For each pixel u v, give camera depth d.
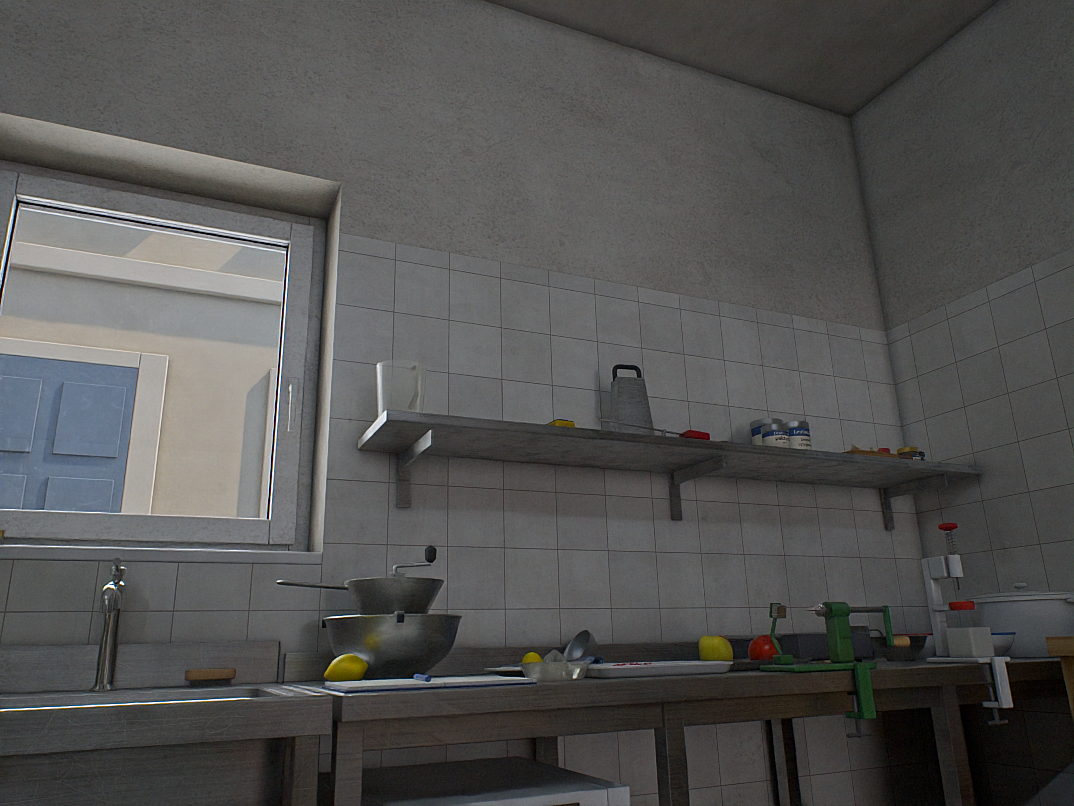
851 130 3.091
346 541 1.859
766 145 2.861
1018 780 2.251
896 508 2.620
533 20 2.564
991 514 2.404
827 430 2.590
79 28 1.941
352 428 1.940
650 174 2.587
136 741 1.039
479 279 2.206
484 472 2.051
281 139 2.081
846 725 2.297
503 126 2.394
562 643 2.009
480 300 2.189
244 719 1.097
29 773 1.019
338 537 1.854
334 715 1.193
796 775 2.100
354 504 1.891
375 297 2.062
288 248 2.236
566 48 2.590
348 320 2.014
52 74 1.883
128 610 1.639
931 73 2.772
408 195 2.191
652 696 1.360
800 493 2.469
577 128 2.513
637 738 2.021
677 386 2.387
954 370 2.569
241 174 2.069
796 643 1.888
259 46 2.130
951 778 1.660
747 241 2.685
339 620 1.558
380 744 1.217
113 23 1.980
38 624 1.569
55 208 2.011
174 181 2.091
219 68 2.064
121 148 1.950
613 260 2.425
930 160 2.740
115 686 1.544
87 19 1.955
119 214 2.052
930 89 2.769
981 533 2.428
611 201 2.487
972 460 2.480
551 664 1.814
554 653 1.977
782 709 1.531
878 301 2.876
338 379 1.960
